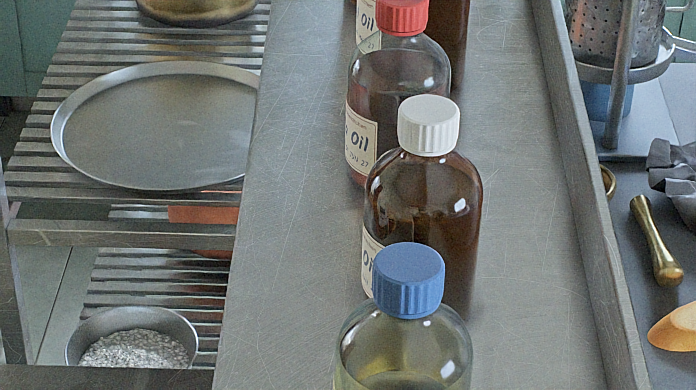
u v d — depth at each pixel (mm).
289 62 952
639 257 1654
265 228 788
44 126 1559
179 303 1910
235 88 1623
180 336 1784
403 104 664
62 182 1458
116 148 1509
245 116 1570
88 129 1541
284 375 684
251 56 1704
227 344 703
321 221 795
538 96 918
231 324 716
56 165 1483
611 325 673
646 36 1796
